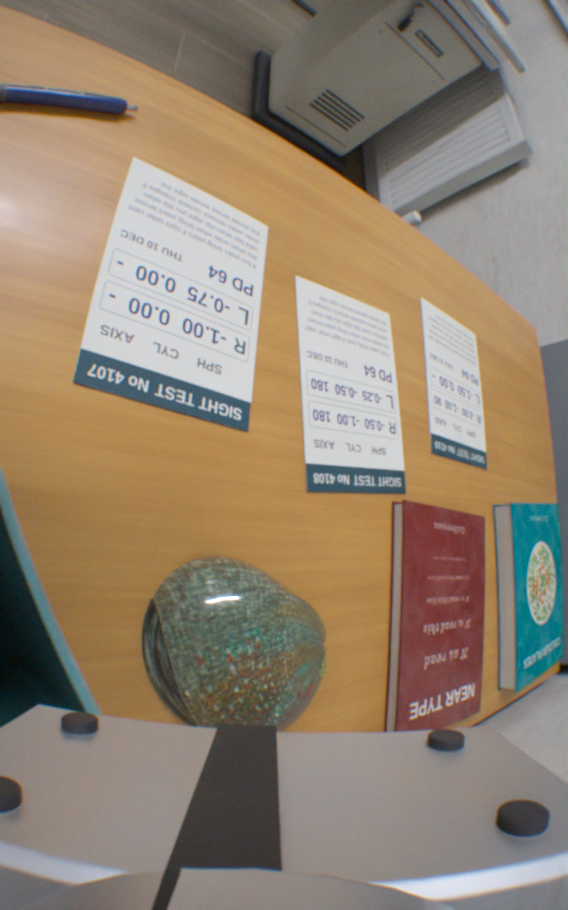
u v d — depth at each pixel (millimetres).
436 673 355
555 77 1154
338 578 314
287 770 59
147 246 251
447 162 1369
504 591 452
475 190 1393
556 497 646
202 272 274
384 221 418
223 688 218
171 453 248
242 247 298
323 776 57
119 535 223
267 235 316
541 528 504
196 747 65
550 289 1182
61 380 213
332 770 59
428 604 357
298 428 309
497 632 452
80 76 230
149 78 264
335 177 380
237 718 224
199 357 266
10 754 51
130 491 230
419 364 415
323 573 306
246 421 281
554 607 511
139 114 257
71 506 210
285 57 1369
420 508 365
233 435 275
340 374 341
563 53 1124
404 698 325
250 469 280
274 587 246
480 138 1276
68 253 221
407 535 350
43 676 148
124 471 230
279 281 317
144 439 239
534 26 1200
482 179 1373
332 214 367
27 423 200
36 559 195
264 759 59
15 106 203
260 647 227
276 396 301
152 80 266
